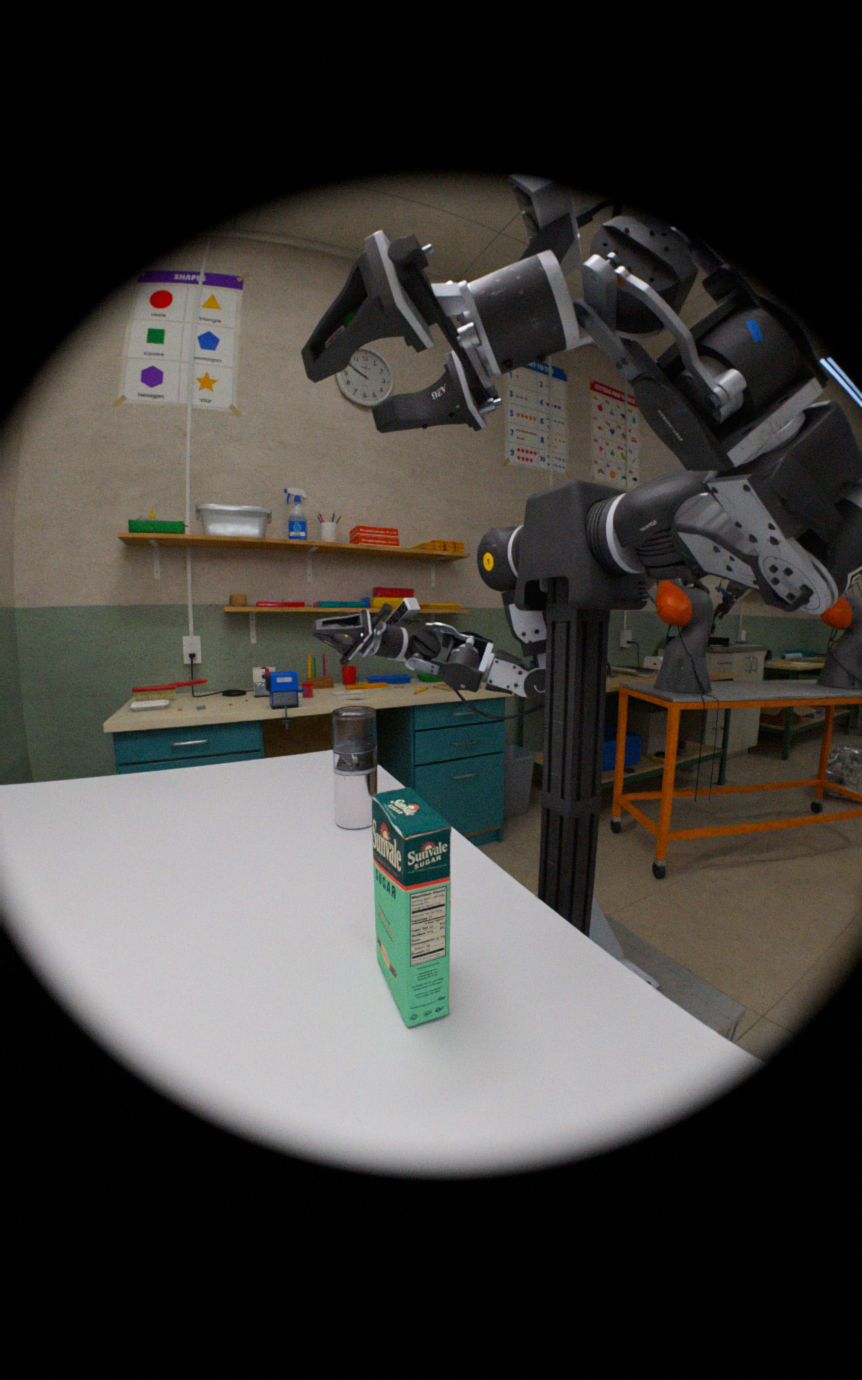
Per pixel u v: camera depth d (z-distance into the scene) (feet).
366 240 0.605
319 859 1.967
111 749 5.818
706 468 0.832
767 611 13.360
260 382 6.187
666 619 6.004
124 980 1.161
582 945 1.402
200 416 5.879
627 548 1.671
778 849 6.276
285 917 1.547
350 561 7.135
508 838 7.039
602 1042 1.020
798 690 5.973
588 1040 1.030
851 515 0.792
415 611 2.509
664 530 1.446
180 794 2.675
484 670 2.405
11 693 4.902
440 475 7.702
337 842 2.129
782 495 0.743
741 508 0.865
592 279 0.666
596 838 2.115
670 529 1.432
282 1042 1.020
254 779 2.984
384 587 7.446
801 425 0.762
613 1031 1.052
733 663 10.036
